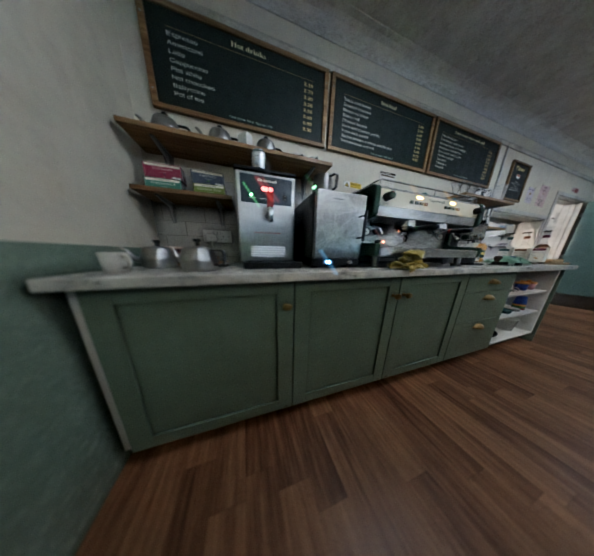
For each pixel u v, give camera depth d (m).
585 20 0.818
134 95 0.696
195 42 0.703
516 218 1.946
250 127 0.833
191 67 0.719
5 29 0.321
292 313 0.569
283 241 0.752
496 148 1.431
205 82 0.745
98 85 0.535
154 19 0.652
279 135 0.883
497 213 1.732
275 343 0.589
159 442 0.537
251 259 0.728
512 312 1.286
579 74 1.060
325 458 0.573
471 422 0.704
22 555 0.301
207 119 0.779
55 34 0.413
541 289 1.318
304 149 0.959
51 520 0.346
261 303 0.531
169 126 0.650
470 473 0.539
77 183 0.445
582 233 2.232
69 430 0.390
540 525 0.436
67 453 0.382
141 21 0.637
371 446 0.611
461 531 0.425
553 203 1.976
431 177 1.305
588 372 1.021
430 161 1.236
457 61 0.998
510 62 1.000
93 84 0.516
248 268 0.571
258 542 0.405
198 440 0.622
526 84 1.126
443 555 0.391
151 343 0.458
